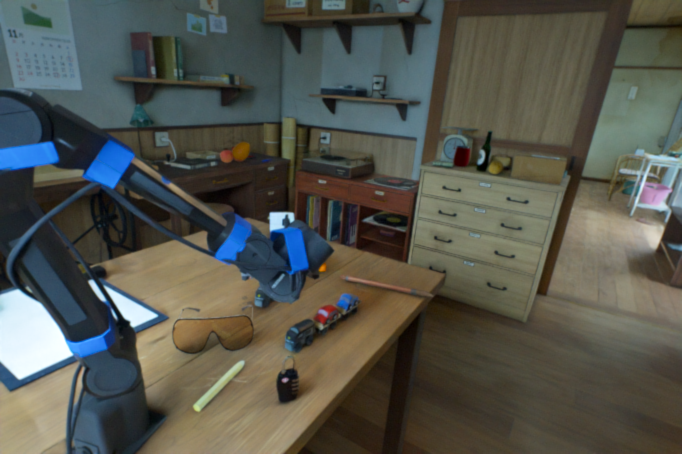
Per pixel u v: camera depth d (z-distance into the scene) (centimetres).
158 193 43.2
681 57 585.6
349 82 296.3
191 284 94.0
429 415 155.5
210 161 244.4
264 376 65.6
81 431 47.0
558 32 218.1
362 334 78.8
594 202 529.2
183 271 100.2
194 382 63.3
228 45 274.9
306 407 59.7
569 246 355.1
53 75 192.0
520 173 207.2
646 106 622.1
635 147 643.4
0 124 33.3
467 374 180.3
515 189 209.2
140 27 221.5
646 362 197.3
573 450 143.9
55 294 41.4
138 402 50.6
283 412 58.5
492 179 212.8
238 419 56.8
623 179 612.7
